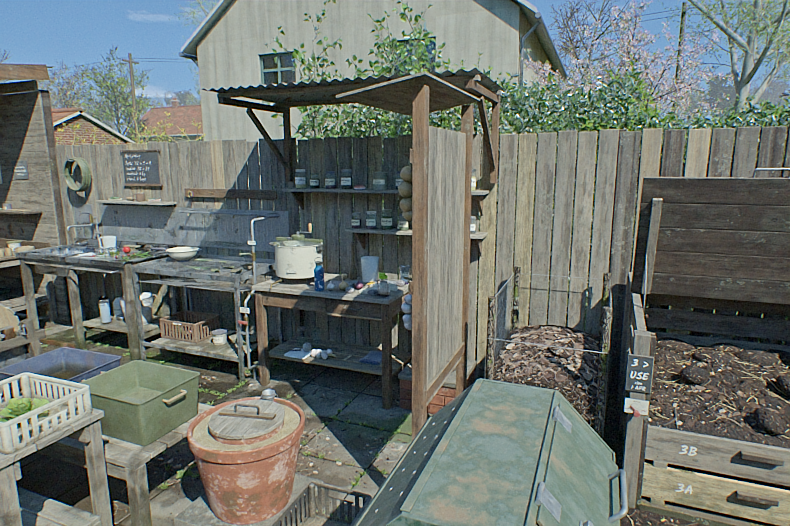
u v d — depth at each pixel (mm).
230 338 4387
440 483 1014
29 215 5445
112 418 2365
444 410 1509
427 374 2397
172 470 2860
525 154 3485
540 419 1264
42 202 5331
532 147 3459
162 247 4861
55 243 5364
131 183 4900
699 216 2625
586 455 1230
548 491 990
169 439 2392
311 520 2195
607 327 2527
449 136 2474
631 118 3893
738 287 2739
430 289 2353
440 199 2405
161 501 2597
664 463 2453
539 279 3595
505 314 3731
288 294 3715
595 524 1032
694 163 3116
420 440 1394
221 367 4318
